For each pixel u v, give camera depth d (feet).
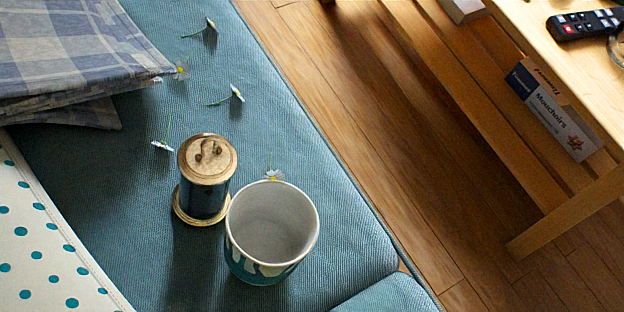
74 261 1.502
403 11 4.029
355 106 4.125
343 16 4.528
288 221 1.808
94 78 1.729
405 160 4.002
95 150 1.932
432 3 4.141
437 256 3.699
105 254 1.776
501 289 3.695
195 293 1.784
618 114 2.821
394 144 4.045
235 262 1.648
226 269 1.844
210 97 2.144
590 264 3.956
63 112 1.796
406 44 4.545
